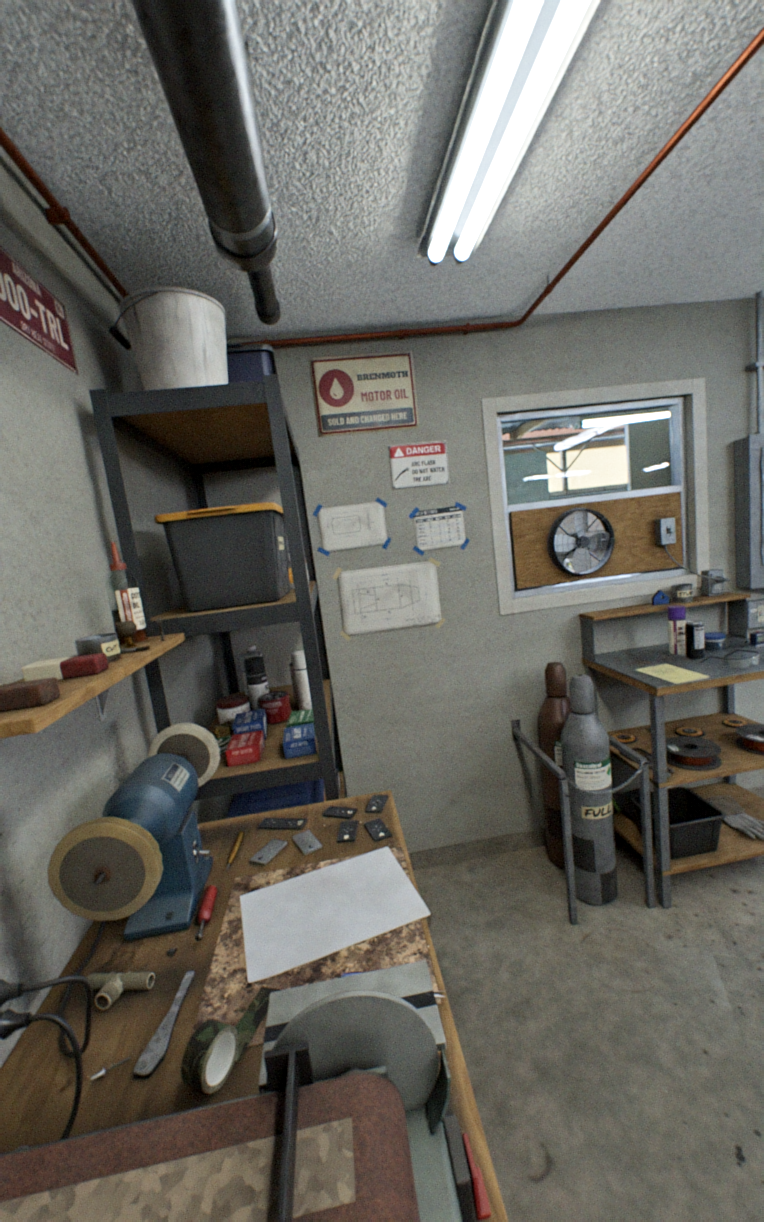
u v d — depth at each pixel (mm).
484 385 2053
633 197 1365
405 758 2233
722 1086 1304
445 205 1200
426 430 2049
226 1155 351
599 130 1115
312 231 1342
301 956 764
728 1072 1334
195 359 1231
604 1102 1300
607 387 2110
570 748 1896
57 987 765
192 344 1222
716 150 1221
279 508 1320
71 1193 340
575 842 1961
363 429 2017
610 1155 1191
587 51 921
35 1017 551
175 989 733
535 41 845
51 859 691
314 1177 332
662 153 1140
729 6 870
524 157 1169
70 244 1207
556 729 2080
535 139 1116
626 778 2384
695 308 2117
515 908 2002
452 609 2166
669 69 982
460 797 2292
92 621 1058
